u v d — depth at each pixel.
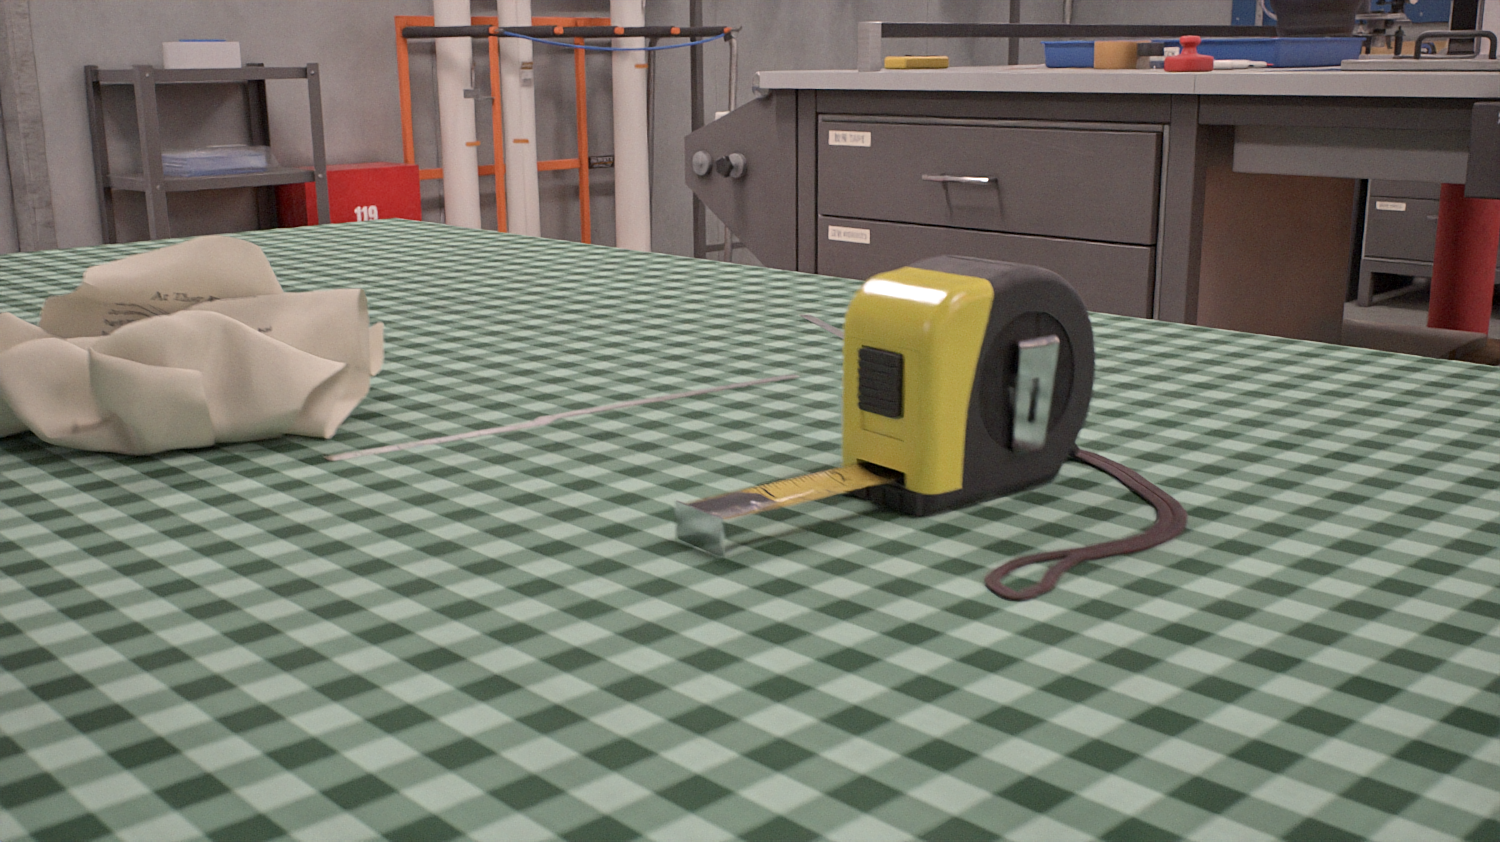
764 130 2.884
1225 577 0.371
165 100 4.045
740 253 5.638
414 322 0.736
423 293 0.826
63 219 3.912
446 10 4.343
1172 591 0.361
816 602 0.357
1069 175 2.398
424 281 0.869
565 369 0.623
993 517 0.420
